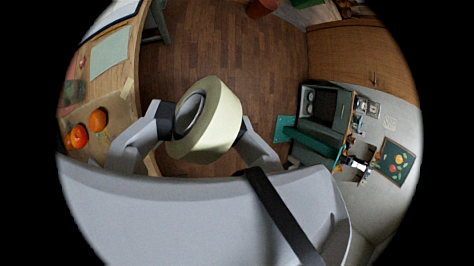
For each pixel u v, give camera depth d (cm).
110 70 10.9
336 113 87.8
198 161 5.7
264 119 127.9
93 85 8.8
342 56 72.0
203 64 80.5
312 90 134.7
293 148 158.4
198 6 50.3
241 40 82.8
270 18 79.2
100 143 14.5
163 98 77.2
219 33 72.5
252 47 89.7
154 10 16.9
